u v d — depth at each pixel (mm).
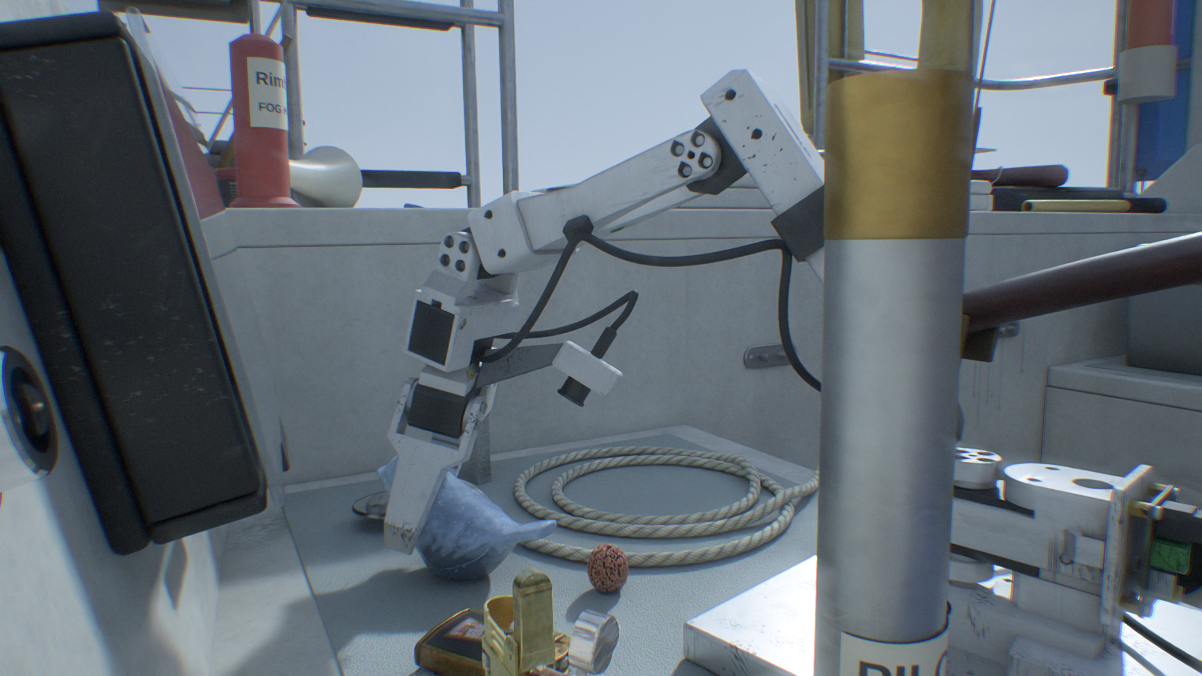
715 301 780
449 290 391
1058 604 287
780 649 313
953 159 160
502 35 1101
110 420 243
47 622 184
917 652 174
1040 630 285
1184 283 634
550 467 625
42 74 223
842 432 175
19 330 223
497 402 678
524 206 375
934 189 160
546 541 455
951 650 309
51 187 228
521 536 391
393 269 622
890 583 172
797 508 524
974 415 1002
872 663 175
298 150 1062
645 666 334
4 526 176
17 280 228
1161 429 942
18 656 164
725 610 347
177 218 244
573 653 202
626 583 415
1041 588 291
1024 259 1018
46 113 225
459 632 338
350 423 619
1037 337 1051
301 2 972
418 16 1044
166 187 241
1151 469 285
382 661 340
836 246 172
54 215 229
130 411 244
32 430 169
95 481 243
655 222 735
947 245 163
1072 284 705
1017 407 1046
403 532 395
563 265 360
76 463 240
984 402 1010
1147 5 1365
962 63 1621
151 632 267
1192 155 1301
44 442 168
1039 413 1073
